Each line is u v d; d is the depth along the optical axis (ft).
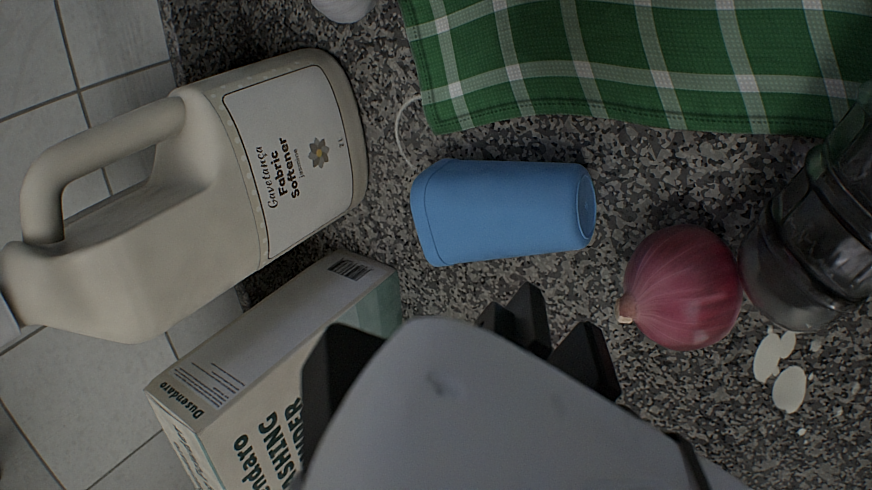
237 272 1.087
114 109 1.174
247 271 1.123
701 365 1.110
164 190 1.008
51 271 0.763
